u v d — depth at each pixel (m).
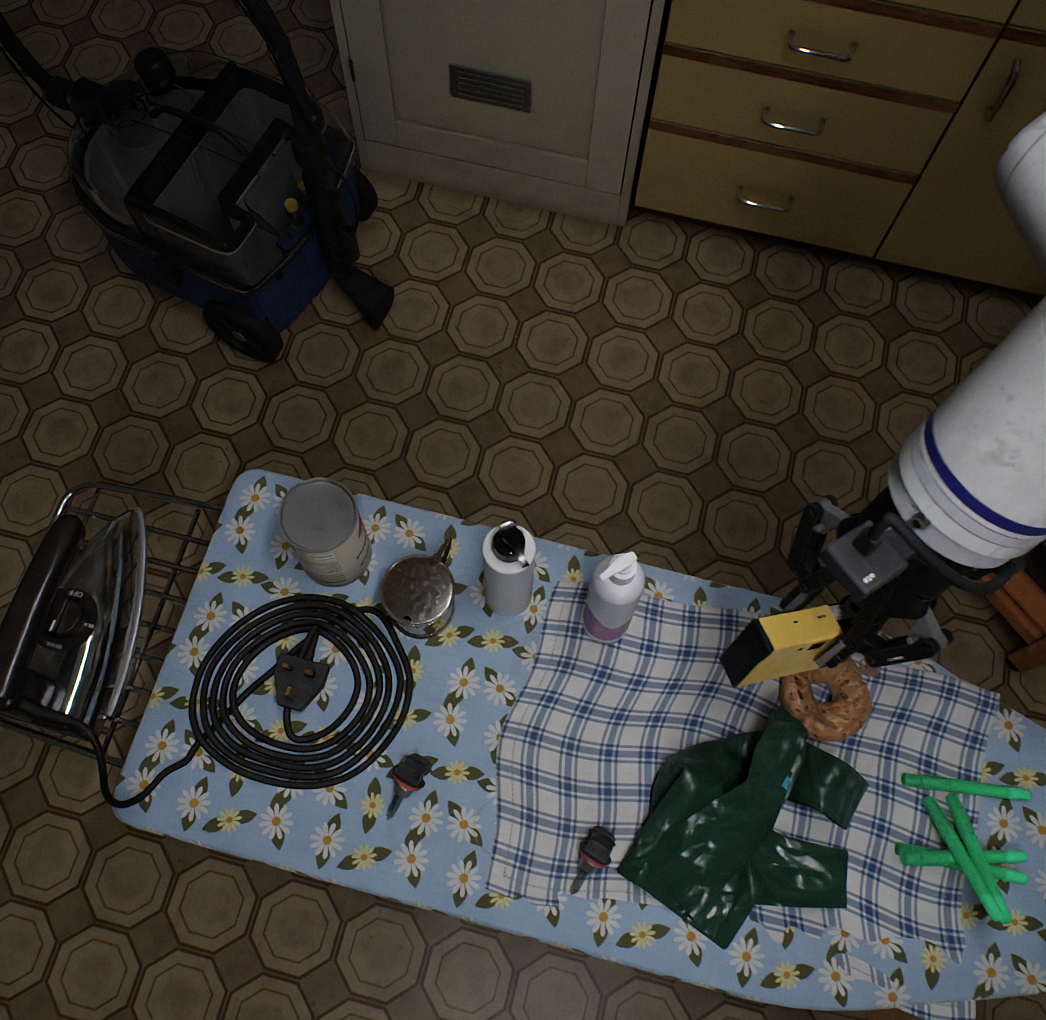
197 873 1.763
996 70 1.620
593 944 0.917
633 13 1.722
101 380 2.100
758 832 0.912
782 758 0.919
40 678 0.914
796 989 0.905
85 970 1.707
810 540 0.750
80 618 0.963
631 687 0.998
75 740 1.841
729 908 0.919
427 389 2.100
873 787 0.966
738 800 0.904
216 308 1.977
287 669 0.969
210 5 2.464
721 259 2.219
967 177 1.837
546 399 2.094
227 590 1.031
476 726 0.985
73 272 2.192
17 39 1.888
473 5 1.803
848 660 0.984
